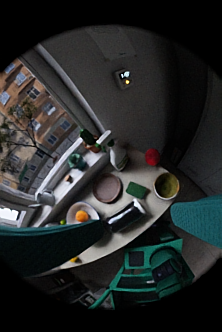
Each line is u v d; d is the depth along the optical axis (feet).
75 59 0.392
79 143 1.587
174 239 1.076
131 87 1.042
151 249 1.131
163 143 3.719
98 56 0.462
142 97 1.305
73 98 0.977
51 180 1.614
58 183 1.745
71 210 1.554
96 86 0.795
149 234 1.901
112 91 0.955
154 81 1.133
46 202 1.383
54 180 1.659
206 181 2.118
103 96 0.947
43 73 0.434
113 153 1.305
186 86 1.367
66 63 0.387
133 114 1.480
